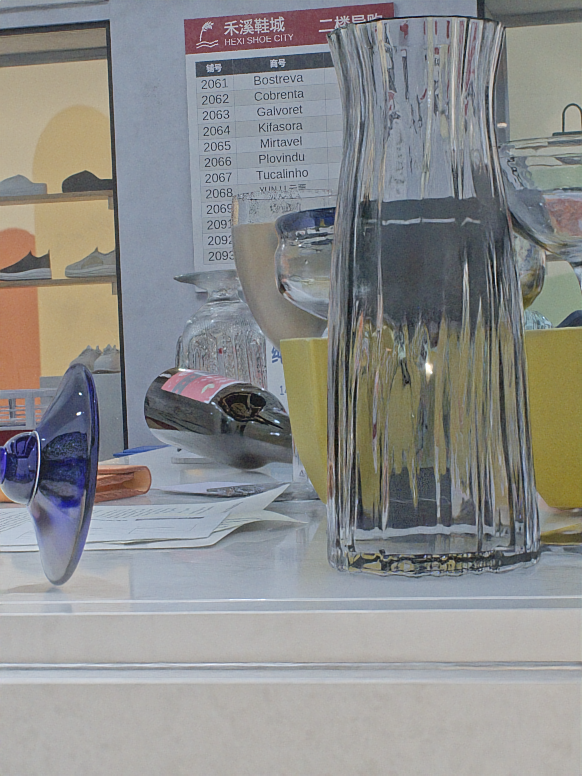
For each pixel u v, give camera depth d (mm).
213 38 7780
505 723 560
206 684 581
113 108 7948
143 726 585
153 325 7908
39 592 664
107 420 8197
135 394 7935
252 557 748
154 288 7902
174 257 7878
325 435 891
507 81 8213
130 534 843
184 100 7848
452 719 564
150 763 585
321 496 945
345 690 571
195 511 963
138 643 607
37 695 593
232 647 600
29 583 692
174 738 583
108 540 820
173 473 1286
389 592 626
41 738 593
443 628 585
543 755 558
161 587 664
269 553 760
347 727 571
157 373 7911
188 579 685
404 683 567
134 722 586
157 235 7892
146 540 810
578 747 556
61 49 8637
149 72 7877
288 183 7729
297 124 7713
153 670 600
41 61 8684
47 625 613
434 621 585
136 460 1461
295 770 575
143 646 606
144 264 7908
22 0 7949
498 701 560
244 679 579
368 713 569
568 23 8147
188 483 1183
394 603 603
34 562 763
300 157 7715
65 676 595
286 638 596
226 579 680
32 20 7984
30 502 670
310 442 917
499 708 560
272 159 7741
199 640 602
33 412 7382
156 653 606
